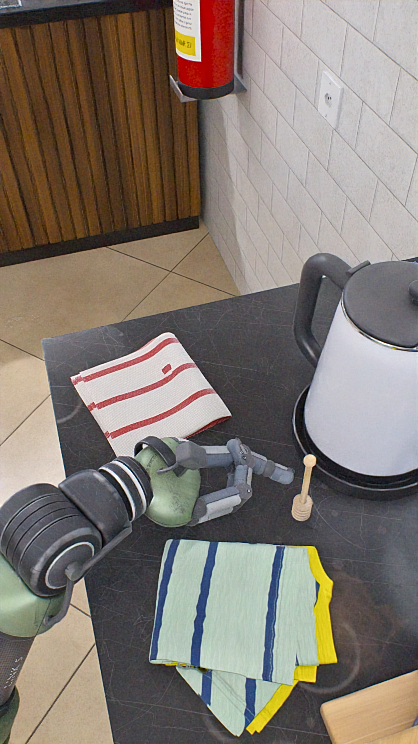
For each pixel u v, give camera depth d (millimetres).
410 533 669
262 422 769
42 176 2158
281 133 1565
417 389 590
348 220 1321
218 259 2441
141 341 864
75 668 1455
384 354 569
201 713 558
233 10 1578
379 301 581
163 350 829
